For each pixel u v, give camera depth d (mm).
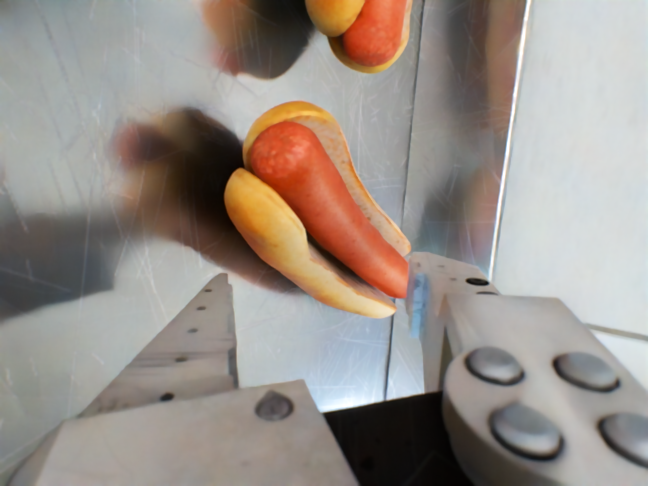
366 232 153
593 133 233
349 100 200
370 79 215
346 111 200
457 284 97
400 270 186
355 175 150
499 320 59
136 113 110
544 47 240
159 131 116
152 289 122
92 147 102
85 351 108
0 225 88
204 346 73
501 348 53
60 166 96
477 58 244
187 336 77
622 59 223
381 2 137
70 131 97
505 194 251
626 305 234
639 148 223
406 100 258
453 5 248
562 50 236
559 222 246
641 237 227
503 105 240
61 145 96
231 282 149
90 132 101
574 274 245
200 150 129
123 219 111
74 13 94
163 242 123
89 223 104
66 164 97
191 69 122
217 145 135
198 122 127
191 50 121
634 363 235
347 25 137
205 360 68
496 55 239
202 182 132
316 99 177
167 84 116
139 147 112
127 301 116
